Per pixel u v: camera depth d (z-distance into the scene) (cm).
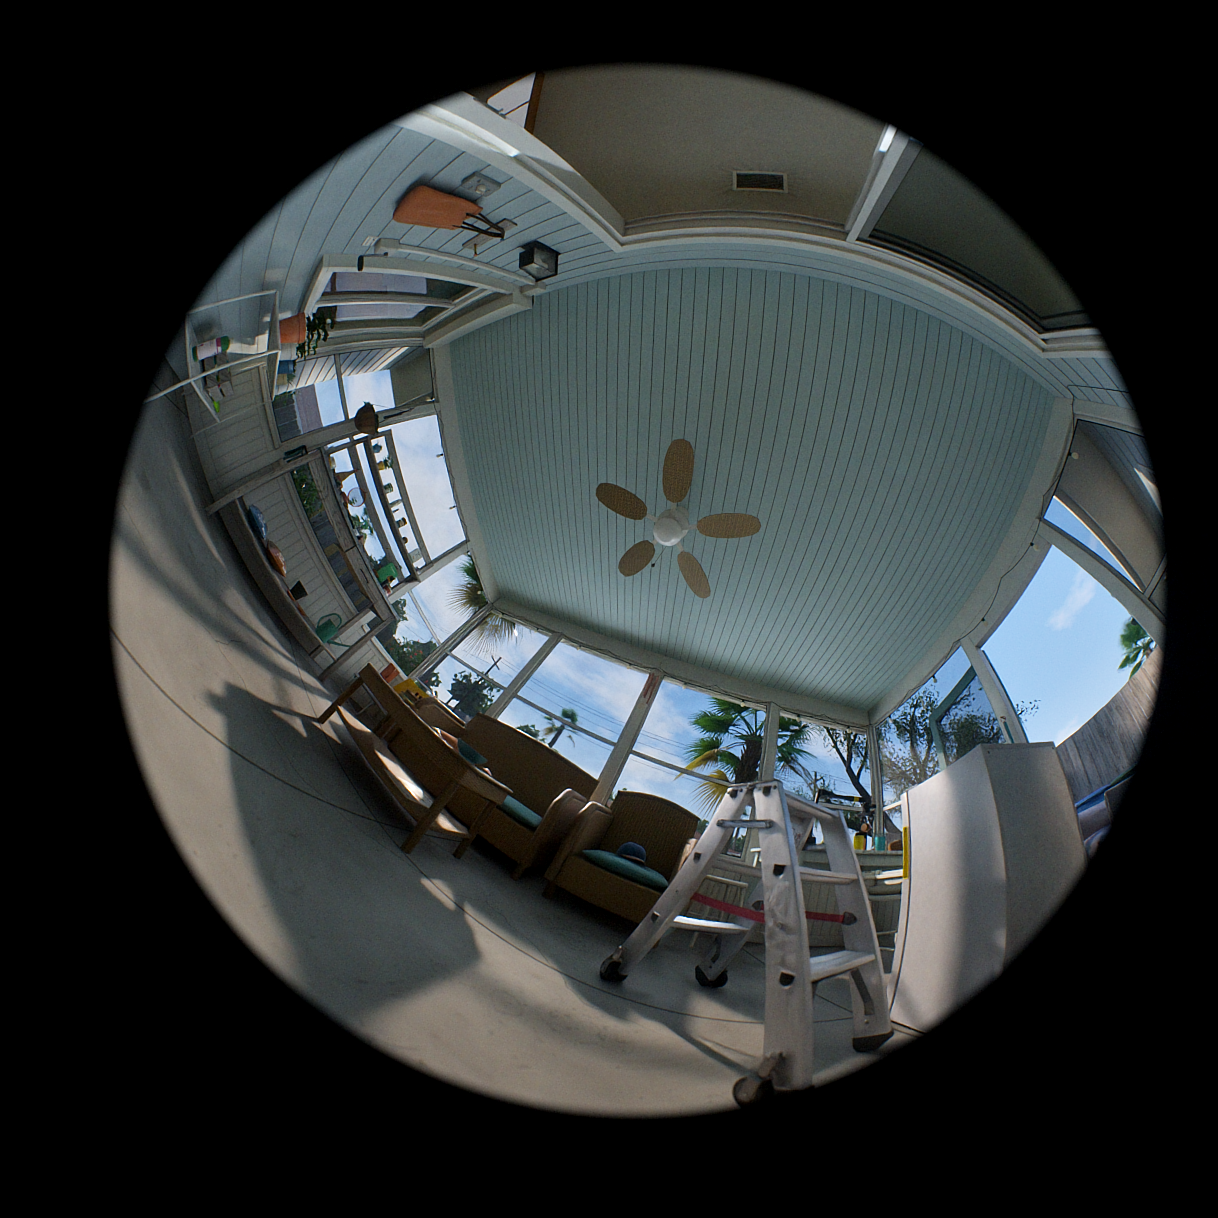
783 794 56.1
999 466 73.5
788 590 201.7
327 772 47.5
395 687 219.8
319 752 52.3
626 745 221.1
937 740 134.4
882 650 189.5
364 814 47.3
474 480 266.9
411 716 87.4
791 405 129.2
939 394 78.2
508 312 128.1
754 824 53.7
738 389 136.4
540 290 114.3
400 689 221.4
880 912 69.0
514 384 184.0
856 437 121.6
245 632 44.5
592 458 203.2
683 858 98.9
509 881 79.8
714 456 168.4
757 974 39.7
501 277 93.3
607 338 142.2
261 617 69.7
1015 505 75.5
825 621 201.6
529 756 195.2
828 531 163.0
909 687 177.7
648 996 24.6
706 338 123.4
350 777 60.3
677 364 140.0
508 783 171.0
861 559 161.4
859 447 123.9
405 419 174.3
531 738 209.8
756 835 152.9
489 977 16.5
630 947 40.1
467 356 177.3
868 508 141.1
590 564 270.5
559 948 40.4
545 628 338.2
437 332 138.5
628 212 75.2
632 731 232.5
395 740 130.9
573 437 197.7
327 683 131.6
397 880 30.9
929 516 120.5
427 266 55.6
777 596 208.9
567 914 71.8
